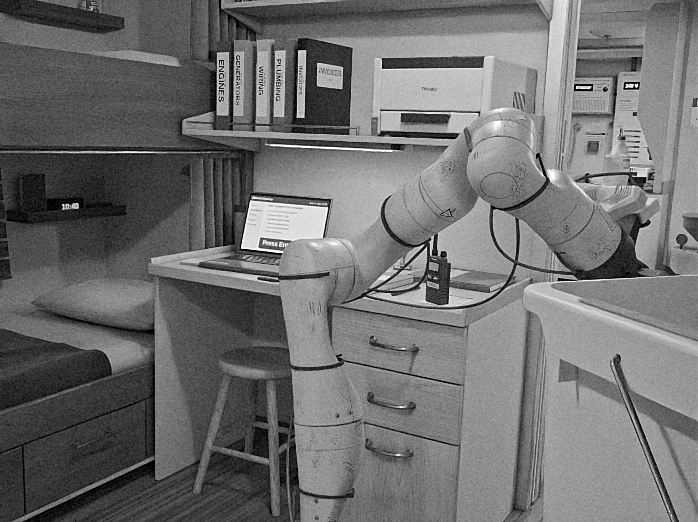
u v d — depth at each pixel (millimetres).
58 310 2879
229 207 2855
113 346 2497
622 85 6406
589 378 550
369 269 998
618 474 529
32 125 2065
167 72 2470
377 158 2637
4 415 2095
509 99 2133
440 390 1994
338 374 977
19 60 2009
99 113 2254
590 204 842
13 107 2010
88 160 3218
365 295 1037
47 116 2102
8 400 2131
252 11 2659
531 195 796
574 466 575
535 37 2311
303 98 2422
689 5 4128
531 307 571
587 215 835
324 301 968
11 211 2895
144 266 3245
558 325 541
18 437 2143
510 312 2235
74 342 2552
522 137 787
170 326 2568
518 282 2292
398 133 2170
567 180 827
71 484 2326
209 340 2752
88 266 3284
